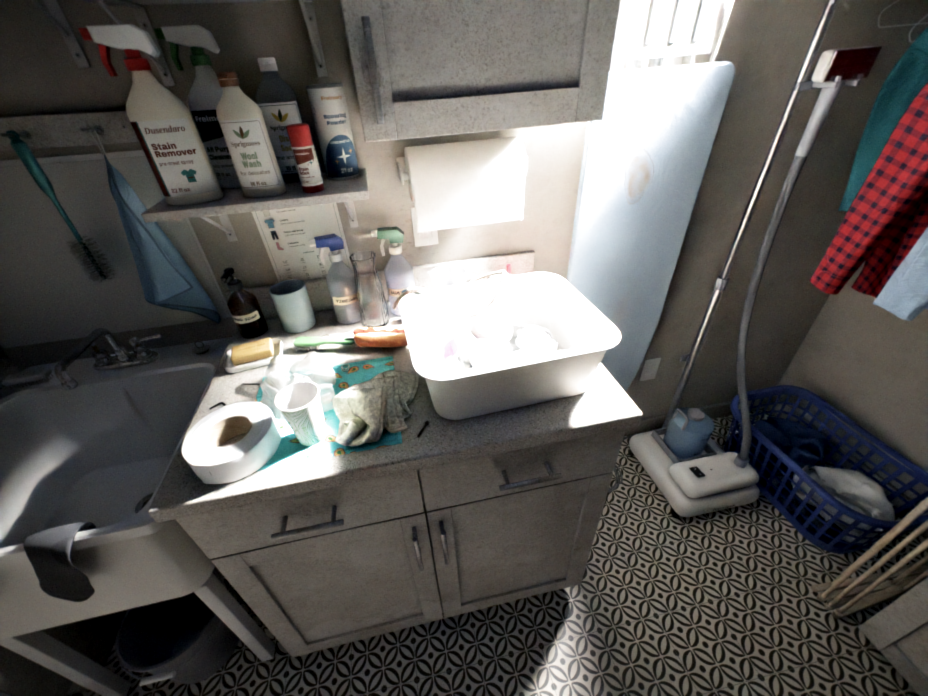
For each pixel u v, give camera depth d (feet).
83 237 3.103
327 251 3.650
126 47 2.189
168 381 3.618
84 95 2.732
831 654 3.884
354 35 1.996
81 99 2.741
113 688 3.753
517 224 3.873
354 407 2.608
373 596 3.489
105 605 2.848
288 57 2.821
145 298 3.294
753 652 3.921
